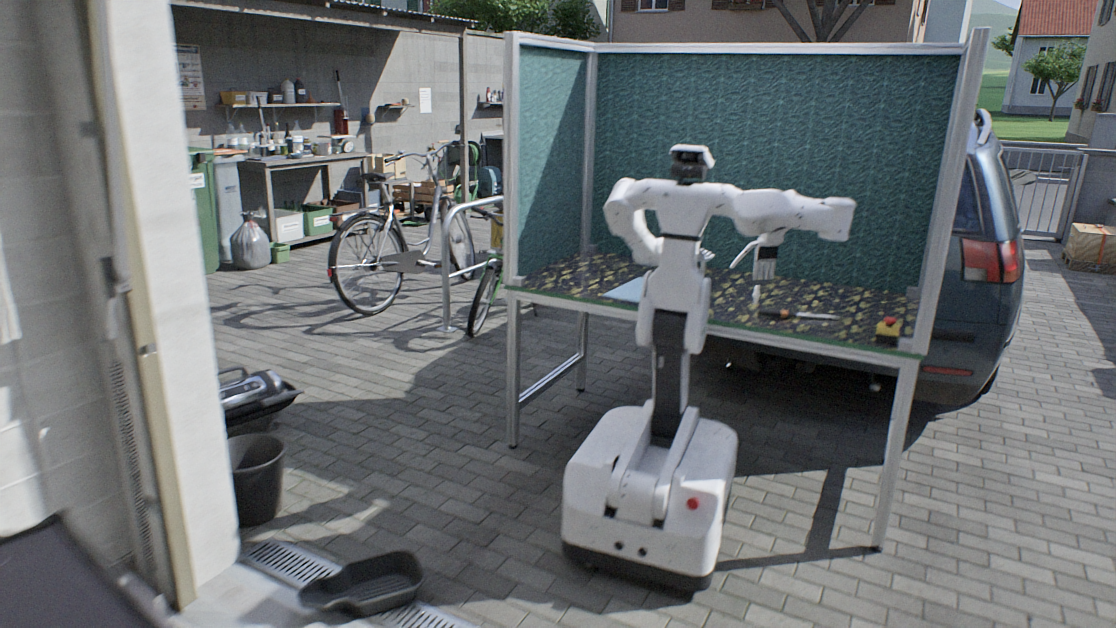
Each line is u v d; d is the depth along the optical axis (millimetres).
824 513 2802
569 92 3246
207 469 2263
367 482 2932
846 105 2933
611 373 4107
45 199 1878
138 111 1883
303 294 5441
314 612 2208
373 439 3283
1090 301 5823
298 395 3714
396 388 3832
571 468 2390
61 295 1952
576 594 2320
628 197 2407
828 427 3518
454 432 3367
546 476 3011
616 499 2304
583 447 2486
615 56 3323
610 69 3350
